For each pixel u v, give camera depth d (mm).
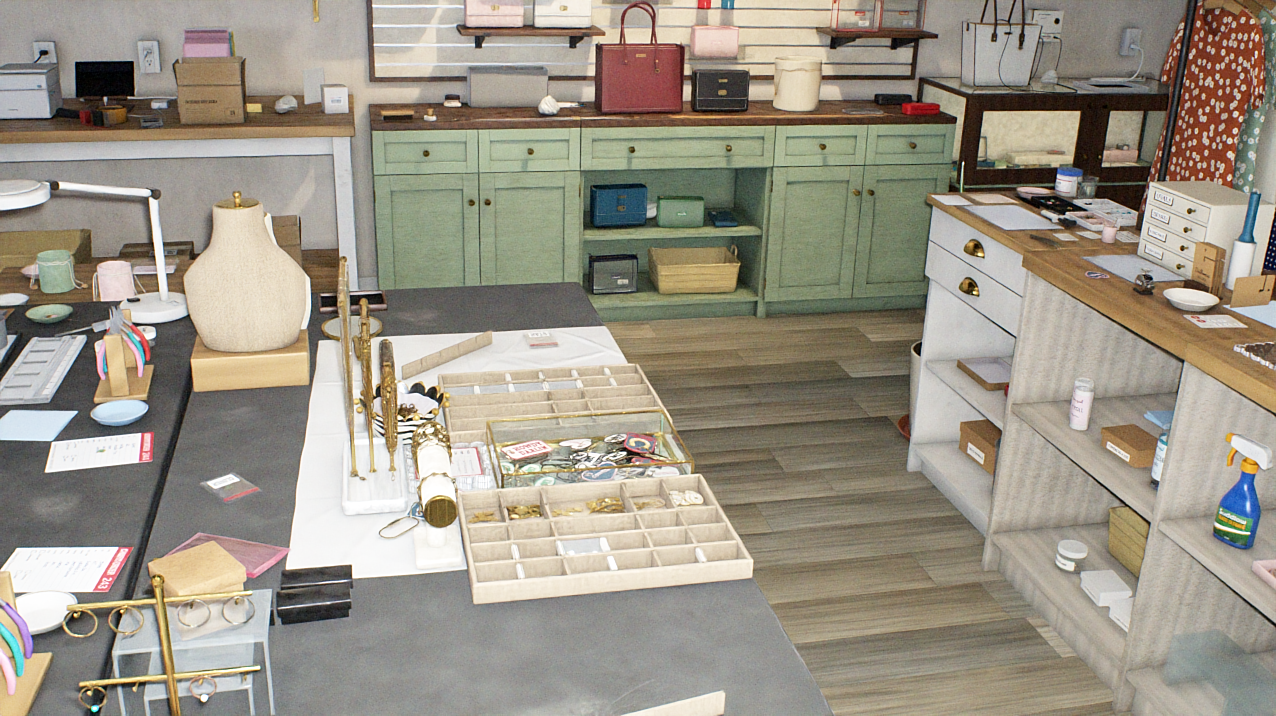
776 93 5091
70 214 4834
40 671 1288
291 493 1708
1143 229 2966
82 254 4515
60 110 4210
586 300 2542
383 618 1425
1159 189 2896
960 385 3544
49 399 1974
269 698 1278
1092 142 5172
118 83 4392
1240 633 2723
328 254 5009
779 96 5074
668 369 4622
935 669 2872
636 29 5051
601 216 5019
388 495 1679
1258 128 3476
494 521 1640
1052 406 3106
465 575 1520
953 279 3456
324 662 1340
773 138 4906
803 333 5043
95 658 1330
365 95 4924
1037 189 3594
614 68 4814
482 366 2177
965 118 5027
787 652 1385
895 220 5167
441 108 4874
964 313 3694
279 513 1653
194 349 2052
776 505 3623
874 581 3236
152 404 1977
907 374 4645
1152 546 2568
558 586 1467
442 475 1474
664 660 1364
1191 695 2599
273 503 1679
